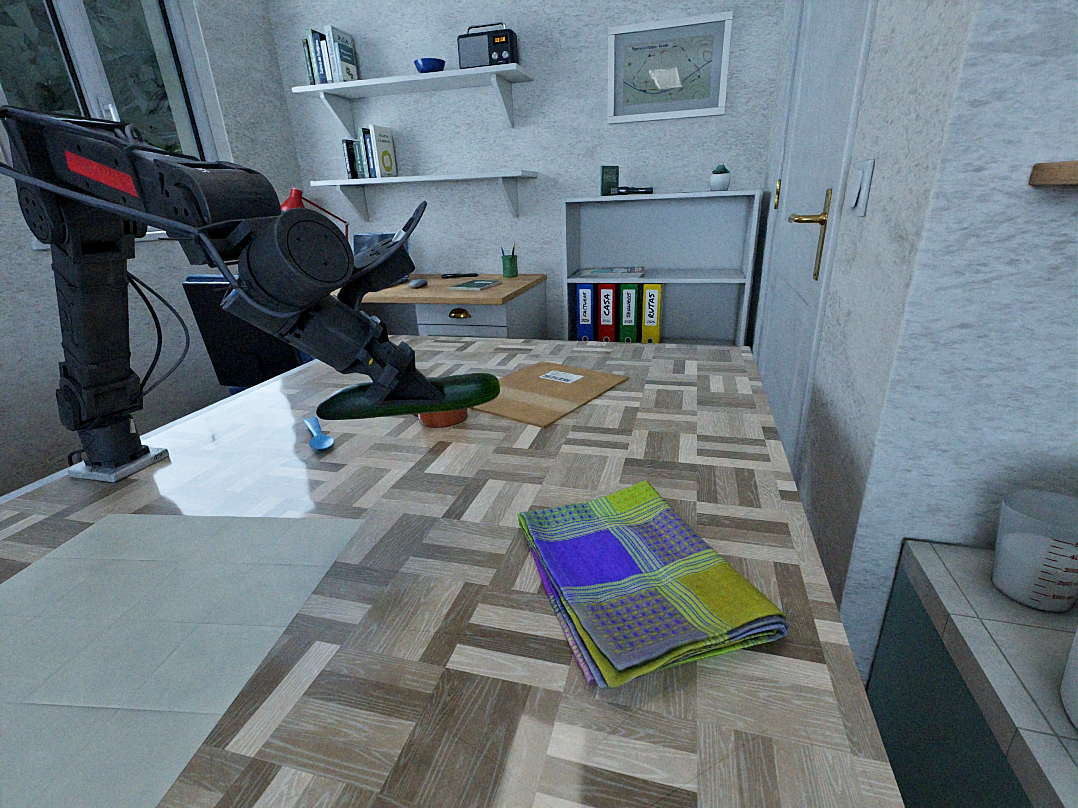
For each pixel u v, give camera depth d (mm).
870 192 850
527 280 2506
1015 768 507
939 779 643
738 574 474
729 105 2236
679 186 2400
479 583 498
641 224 2484
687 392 947
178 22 2258
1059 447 688
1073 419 672
